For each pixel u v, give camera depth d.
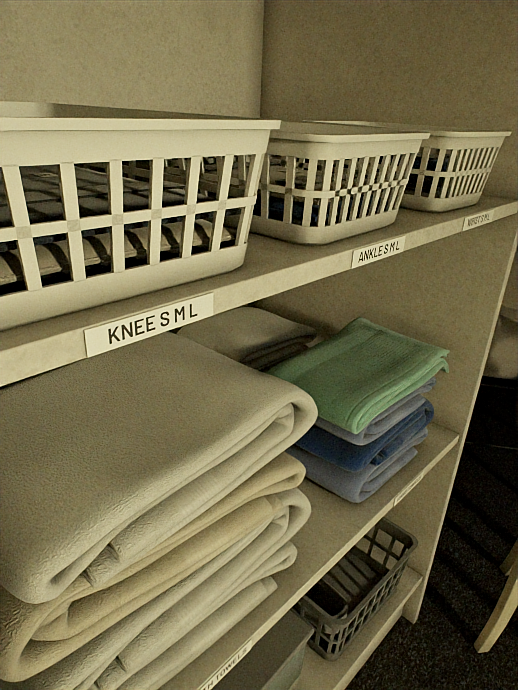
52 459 0.401
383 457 0.717
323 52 0.852
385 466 0.749
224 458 0.444
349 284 0.954
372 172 0.439
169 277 0.314
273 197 0.459
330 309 1.003
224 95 0.907
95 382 0.515
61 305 0.268
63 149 0.233
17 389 0.491
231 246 0.344
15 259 0.261
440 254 0.814
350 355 0.759
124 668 0.419
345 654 0.882
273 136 0.395
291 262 0.386
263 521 0.504
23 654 0.362
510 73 0.674
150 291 0.312
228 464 0.450
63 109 0.510
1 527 0.359
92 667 0.395
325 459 0.710
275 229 0.440
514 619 1.119
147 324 0.291
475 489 1.498
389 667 1.011
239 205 0.330
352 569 1.040
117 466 0.398
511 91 0.679
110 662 0.413
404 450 0.788
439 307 0.842
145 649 0.430
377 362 0.744
